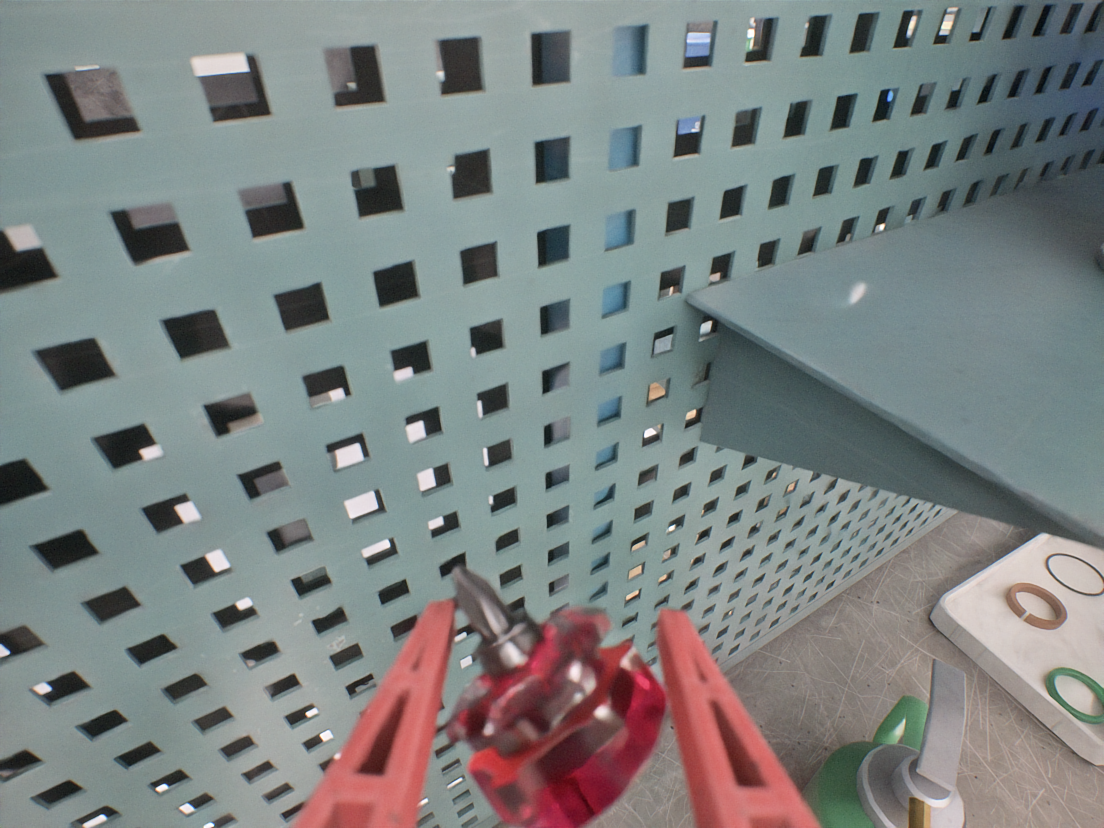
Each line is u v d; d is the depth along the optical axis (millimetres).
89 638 133
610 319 164
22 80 79
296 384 126
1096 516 100
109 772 158
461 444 161
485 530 186
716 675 78
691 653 83
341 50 2472
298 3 91
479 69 131
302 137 101
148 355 107
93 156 88
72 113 100
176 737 165
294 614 163
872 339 151
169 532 129
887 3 154
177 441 119
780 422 182
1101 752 351
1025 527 126
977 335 151
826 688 404
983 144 217
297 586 187
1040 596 452
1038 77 212
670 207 182
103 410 108
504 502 218
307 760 205
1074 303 165
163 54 86
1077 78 227
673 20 125
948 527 518
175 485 124
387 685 74
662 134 140
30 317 95
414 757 64
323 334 123
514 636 82
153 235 116
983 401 128
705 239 167
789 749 373
